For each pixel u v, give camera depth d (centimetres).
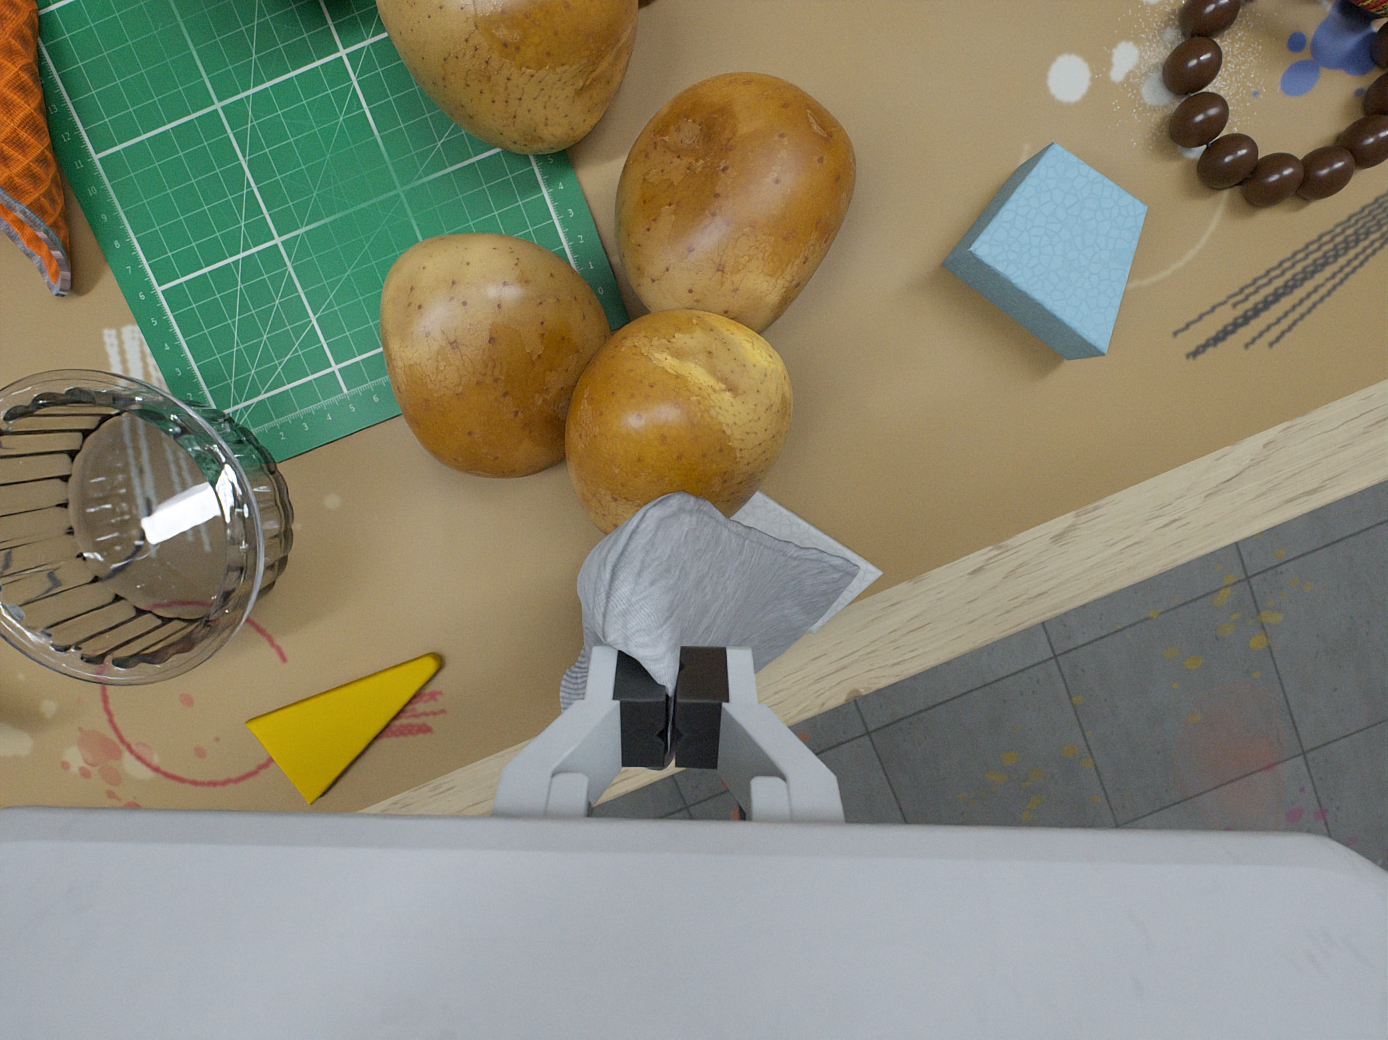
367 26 27.2
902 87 28.0
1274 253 29.1
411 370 22.9
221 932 8.8
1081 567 31.1
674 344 21.5
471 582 30.8
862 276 29.1
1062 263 26.2
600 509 23.7
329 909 9.1
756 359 22.2
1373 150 27.1
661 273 24.2
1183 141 27.6
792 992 8.5
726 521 18.9
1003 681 113.9
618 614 13.9
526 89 23.1
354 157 27.9
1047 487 30.5
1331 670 114.2
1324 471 30.5
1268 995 8.6
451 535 30.5
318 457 30.0
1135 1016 8.4
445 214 28.3
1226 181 27.6
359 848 9.8
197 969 8.5
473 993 8.4
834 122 23.8
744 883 9.5
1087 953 8.9
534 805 11.3
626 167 24.9
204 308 28.7
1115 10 27.7
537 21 21.5
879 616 31.3
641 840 10.0
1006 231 26.1
